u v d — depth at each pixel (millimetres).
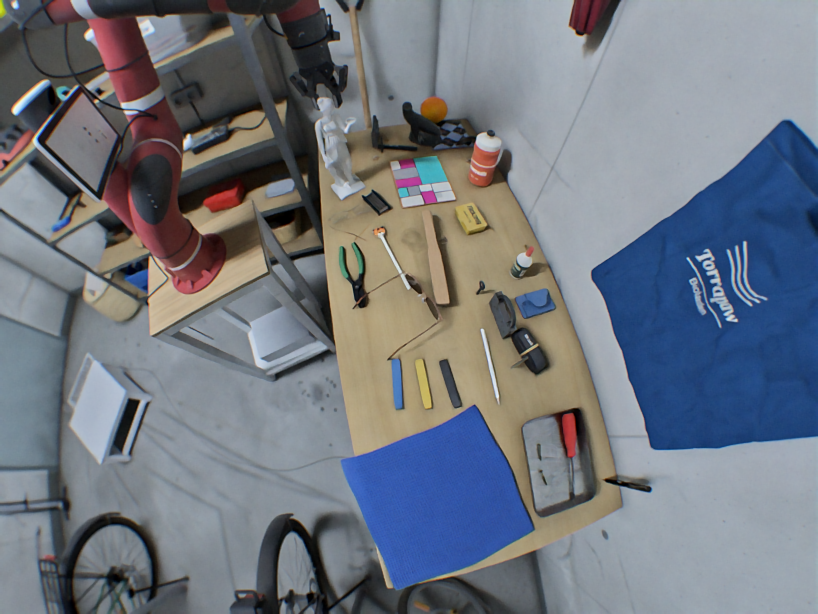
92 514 1053
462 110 989
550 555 886
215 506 1192
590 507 491
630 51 267
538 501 506
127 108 377
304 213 1717
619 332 451
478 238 747
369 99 1204
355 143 905
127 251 1214
